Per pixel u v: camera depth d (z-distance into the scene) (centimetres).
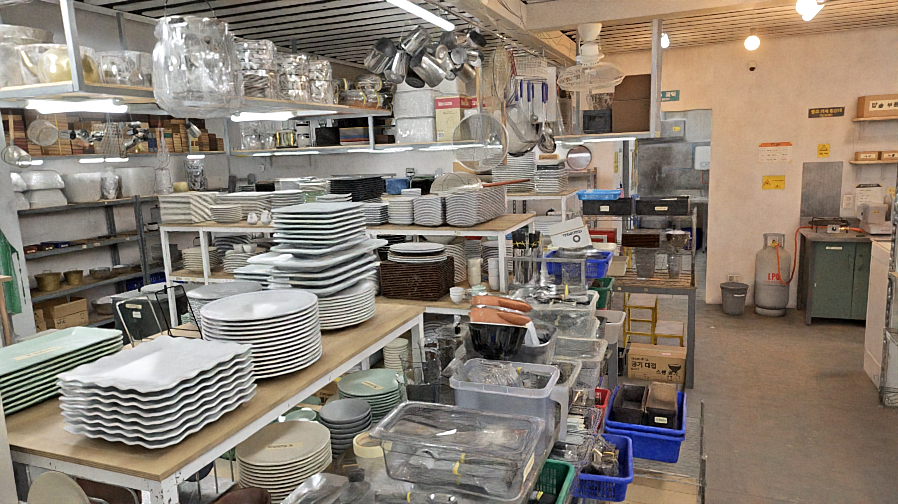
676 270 444.7
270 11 404.4
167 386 100.8
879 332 427.1
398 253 314.1
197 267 408.8
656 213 442.2
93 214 693.4
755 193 637.4
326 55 592.7
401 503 121.7
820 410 405.3
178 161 804.0
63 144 612.3
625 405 279.2
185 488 161.5
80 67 237.4
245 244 408.5
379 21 446.5
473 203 323.5
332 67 625.6
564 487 139.4
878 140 590.5
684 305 669.0
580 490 182.3
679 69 644.6
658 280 444.3
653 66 408.4
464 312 297.9
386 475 132.3
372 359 343.4
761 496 312.1
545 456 139.5
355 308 175.4
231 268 406.2
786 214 630.0
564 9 402.1
